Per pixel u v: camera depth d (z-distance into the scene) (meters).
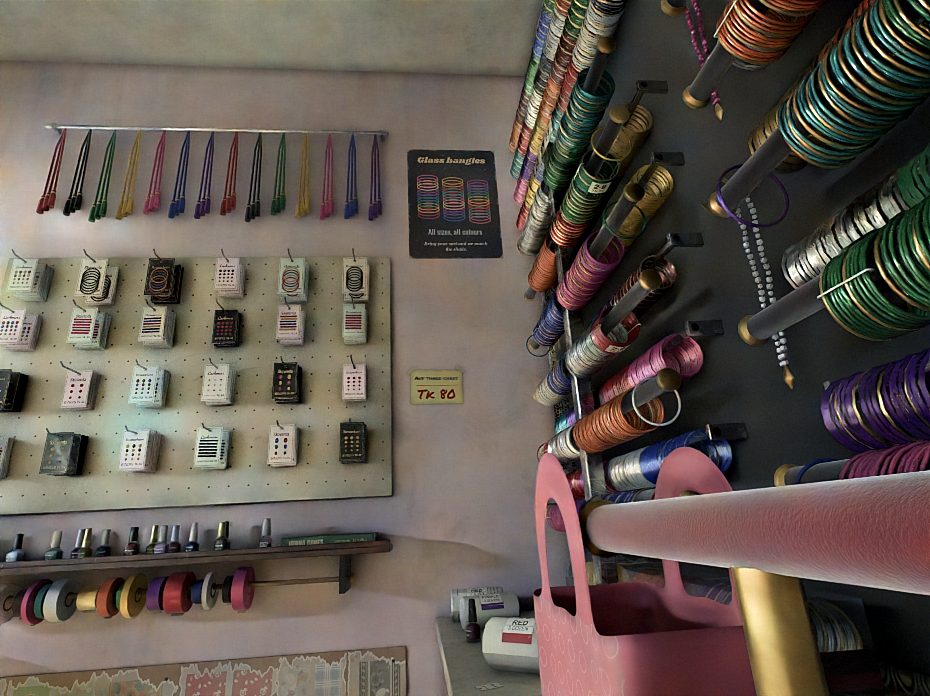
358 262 1.517
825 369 0.530
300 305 1.458
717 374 0.718
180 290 1.499
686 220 0.789
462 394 1.497
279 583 1.233
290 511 1.359
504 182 1.755
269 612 1.280
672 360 0.819
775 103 0.593
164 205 1.617
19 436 1.347
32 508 1.295
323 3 1.612
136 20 1.633
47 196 1.548
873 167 0.470
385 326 1.533
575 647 0.289
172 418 1.395
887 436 0.395
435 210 1.694
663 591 0.380
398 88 1.847
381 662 1.262
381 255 1.625
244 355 1.468
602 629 0.389
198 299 1.510
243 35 1.701
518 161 1.610
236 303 1.516
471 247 1.661
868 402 0.399
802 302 0.414
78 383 1.363
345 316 1.459
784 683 0.139
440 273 1.623
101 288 1.424
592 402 0.967
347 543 1.208
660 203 0.820
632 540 0.222
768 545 0.136
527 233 1.306
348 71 1.852
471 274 1.631
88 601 1.171
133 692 1.199
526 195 1.485
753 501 0.146
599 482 0.920
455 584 1.336
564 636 0.311
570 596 0.396
